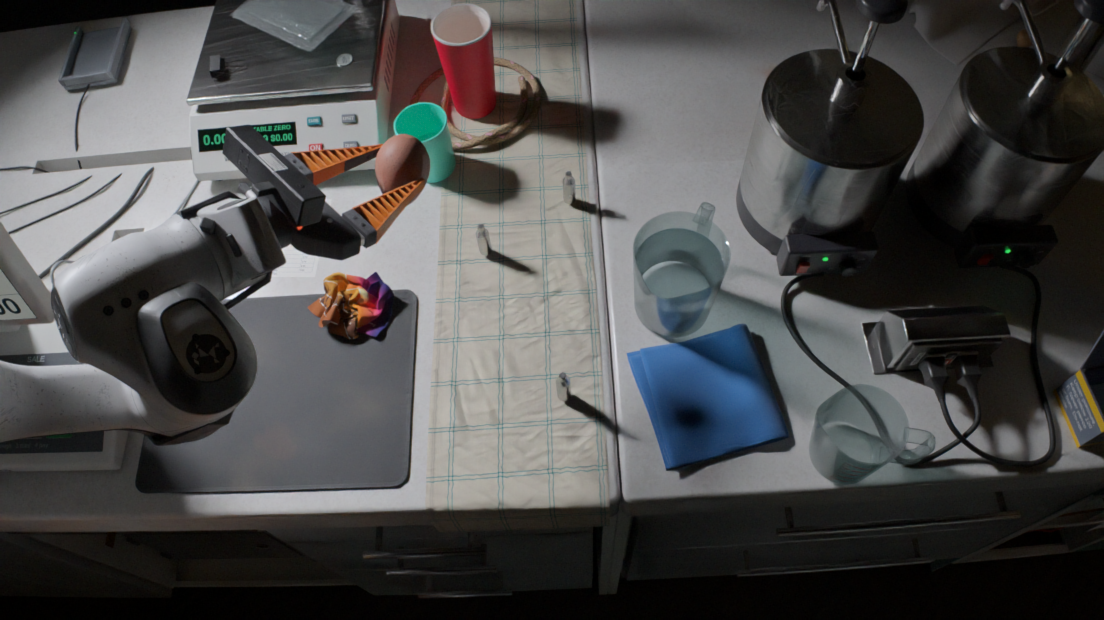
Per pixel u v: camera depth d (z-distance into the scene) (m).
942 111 0.986
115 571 1.424
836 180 0.890
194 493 0.939
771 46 1.264
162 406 0.625
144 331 0.609
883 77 0.924
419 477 0.940
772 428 0.936
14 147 1.232
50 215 1.154
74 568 1.326
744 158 1.154
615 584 1.584
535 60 1.265
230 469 0.949
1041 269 1.046
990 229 0.988
